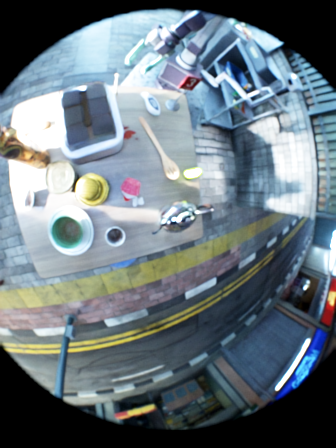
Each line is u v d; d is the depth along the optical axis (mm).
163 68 403
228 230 1800
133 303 1365
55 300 955
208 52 664
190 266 1613
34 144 203
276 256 3091
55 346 940
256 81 526
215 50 622
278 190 1147
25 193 283
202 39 199
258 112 1029
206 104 1137
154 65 235
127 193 393
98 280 1152
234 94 833
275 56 444
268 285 3376
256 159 1308
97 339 1223
